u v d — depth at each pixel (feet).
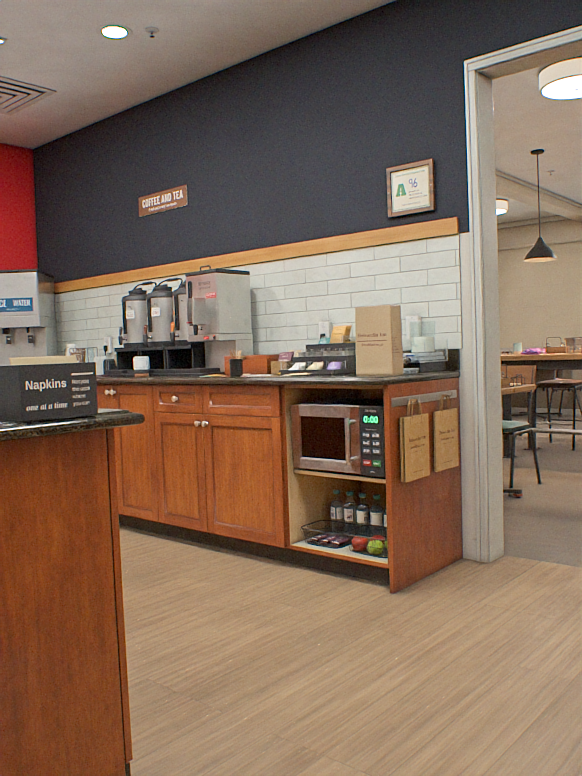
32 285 16.762
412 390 10.074
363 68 11.938
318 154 12.673
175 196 15.228
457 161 10.927
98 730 5.062
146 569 11.279
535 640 8.005
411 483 10.069
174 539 13.075
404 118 11.487
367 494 12.356
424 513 10.347
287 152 13.138
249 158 13.771
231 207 14.167
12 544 4.574
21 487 4.622
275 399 10.953
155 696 7.017
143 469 13.261
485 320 10.796
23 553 4.632
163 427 12.801
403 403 9.878
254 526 11.449
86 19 11.695
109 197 16.787
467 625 8.537
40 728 4.715
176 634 8.594
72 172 17.743
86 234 17.488
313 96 12.666
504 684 6.990
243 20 11.994
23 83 14.250
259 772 5.662
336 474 10.536
